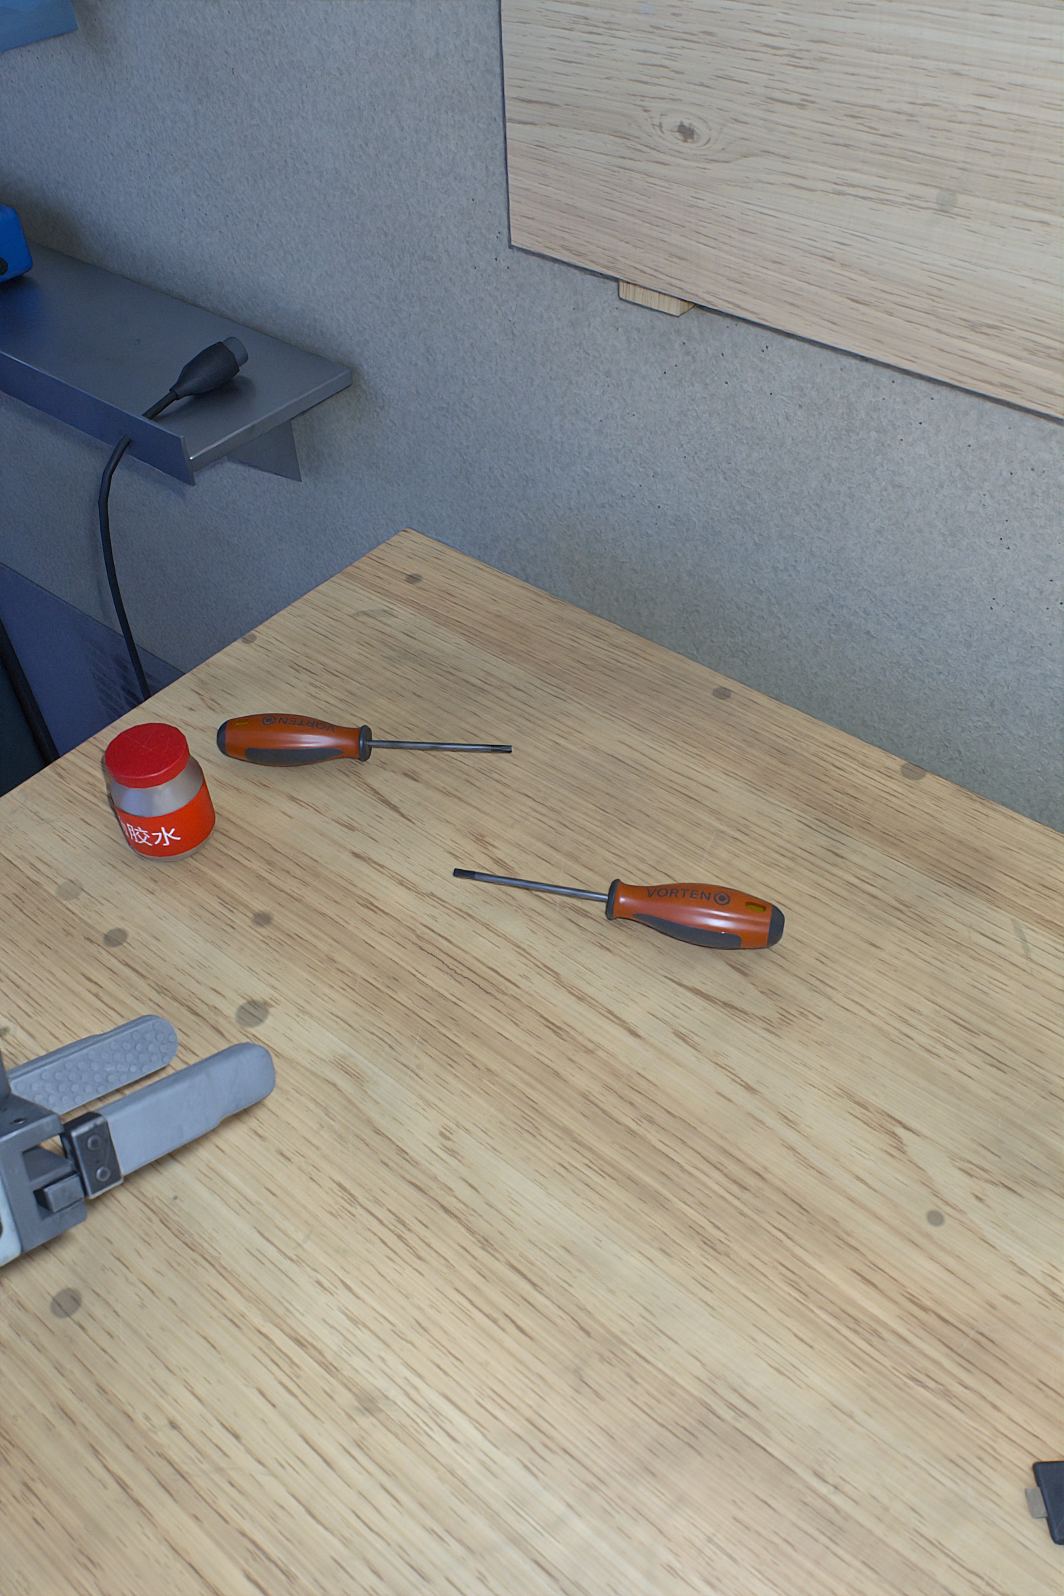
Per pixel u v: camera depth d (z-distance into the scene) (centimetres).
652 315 71.9
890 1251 46.8
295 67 78.3
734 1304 45.6
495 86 69.8
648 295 68.3
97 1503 41.6
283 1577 40.0
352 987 55.6
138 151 92.7
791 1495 41.2
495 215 75.0
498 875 57.8
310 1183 49.2
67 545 139.7
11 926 58.5
